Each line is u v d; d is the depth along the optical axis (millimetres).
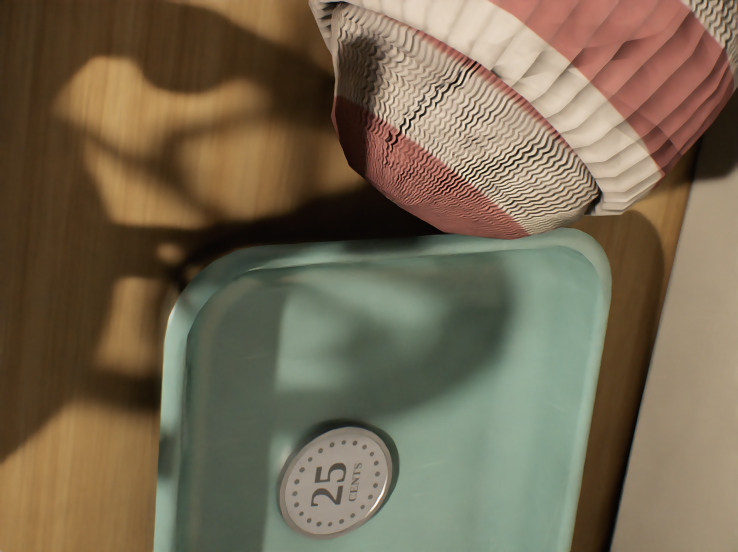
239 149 201
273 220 208
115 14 184
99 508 208
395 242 197
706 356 243
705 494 242
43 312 193
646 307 255
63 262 192
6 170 184
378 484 228
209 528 215
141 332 202
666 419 253
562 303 229
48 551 206
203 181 199
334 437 220
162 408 186
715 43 161
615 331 253
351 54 168
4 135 182
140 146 192
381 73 165
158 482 190
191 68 193
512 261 227
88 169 190
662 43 157
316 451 219
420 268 219
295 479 219
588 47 155
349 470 224
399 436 229
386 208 218
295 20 199
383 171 172
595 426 258
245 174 203
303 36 200
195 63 193
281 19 197
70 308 195
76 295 195
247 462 215
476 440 238
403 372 225
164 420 187
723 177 240
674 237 253
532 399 236
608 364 255
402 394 226
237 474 214
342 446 221
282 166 205
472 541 246
